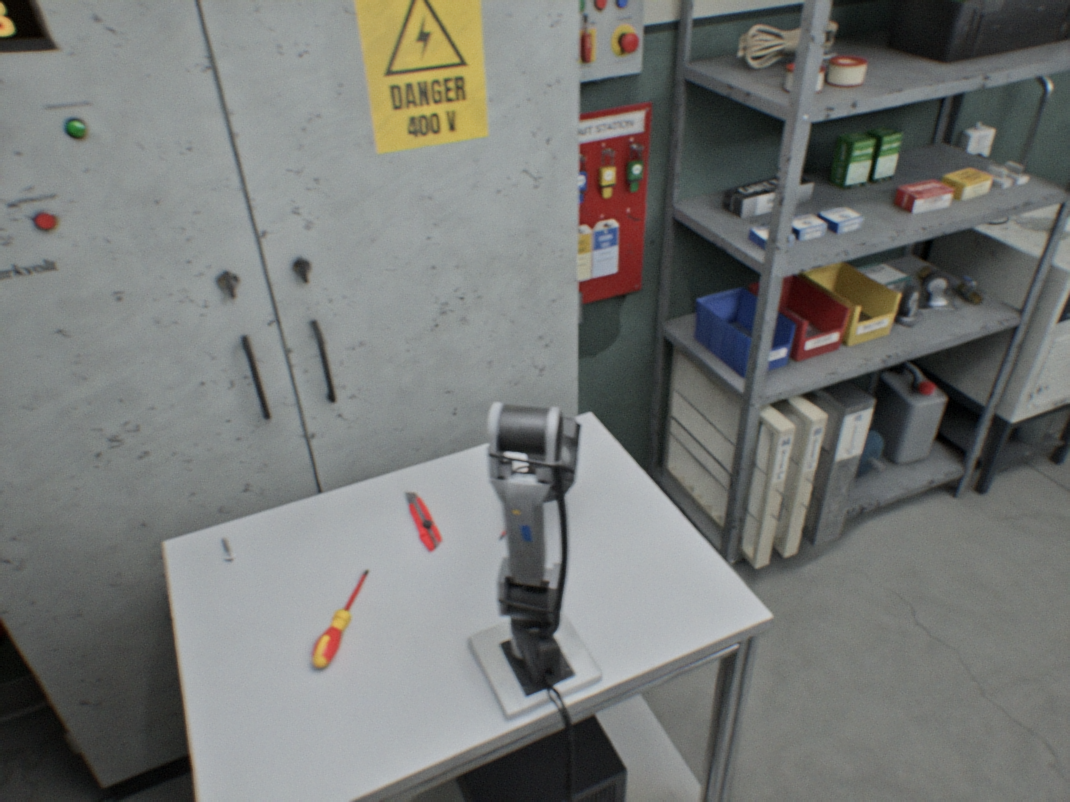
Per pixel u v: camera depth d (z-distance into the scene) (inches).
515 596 44.34
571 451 48.90
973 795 76.45
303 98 50.86
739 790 77.03
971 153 94.48
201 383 57.82
